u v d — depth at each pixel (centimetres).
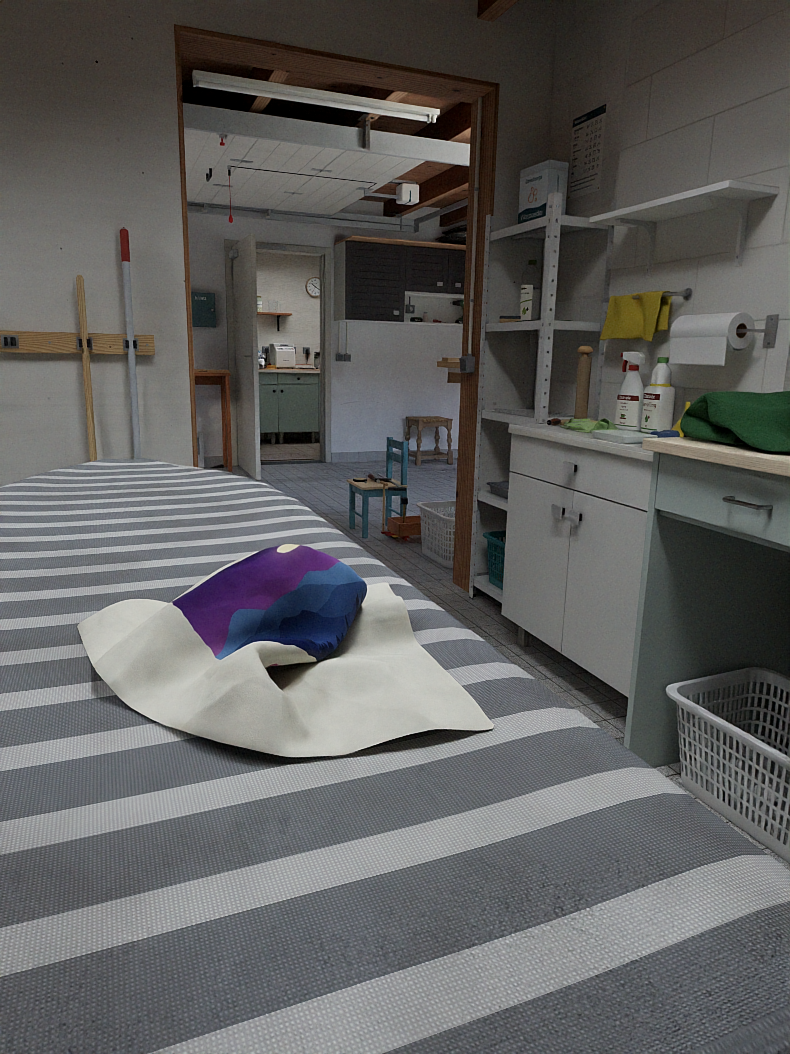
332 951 22.3
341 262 676.3
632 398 242.8
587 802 29.5
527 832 27.9
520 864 26.2
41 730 34.8
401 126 468.3
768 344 202.2
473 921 23.6
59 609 51.0
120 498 89.6
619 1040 19.5
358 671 38.8
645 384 249.8
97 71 237.7
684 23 223.2
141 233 253.0
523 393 324.2
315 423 885.9
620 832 27.7
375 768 32.2
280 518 79.0
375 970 21.6
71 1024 19.7
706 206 214.2
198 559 64.1
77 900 24.2
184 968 21.6
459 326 760.2
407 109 376.9
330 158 452.7
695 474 163.5
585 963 21.9
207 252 652.7
